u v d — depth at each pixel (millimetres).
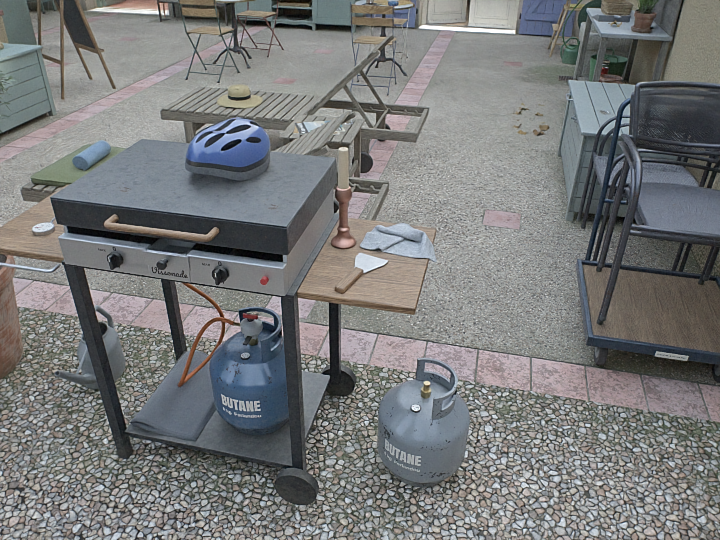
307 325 2747
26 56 4880
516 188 4063
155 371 2469
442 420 1867
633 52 5390
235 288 1562
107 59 7065
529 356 2586
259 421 1944
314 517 1899
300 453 1854
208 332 2695
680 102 2460
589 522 1894
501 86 6246
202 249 1636
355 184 3390
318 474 2041
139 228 1495
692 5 3952
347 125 3782
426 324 2764
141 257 1582
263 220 1476
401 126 5123
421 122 4270
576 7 7177
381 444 1970
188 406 2131
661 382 2450
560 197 3950
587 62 5746
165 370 2475
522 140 4866
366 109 4636
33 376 2434
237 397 1891
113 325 2507
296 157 1831
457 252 3325
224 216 1492
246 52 7063
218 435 2027
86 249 1612
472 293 2984
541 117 5382
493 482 2021
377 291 1562
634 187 2158
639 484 2019
